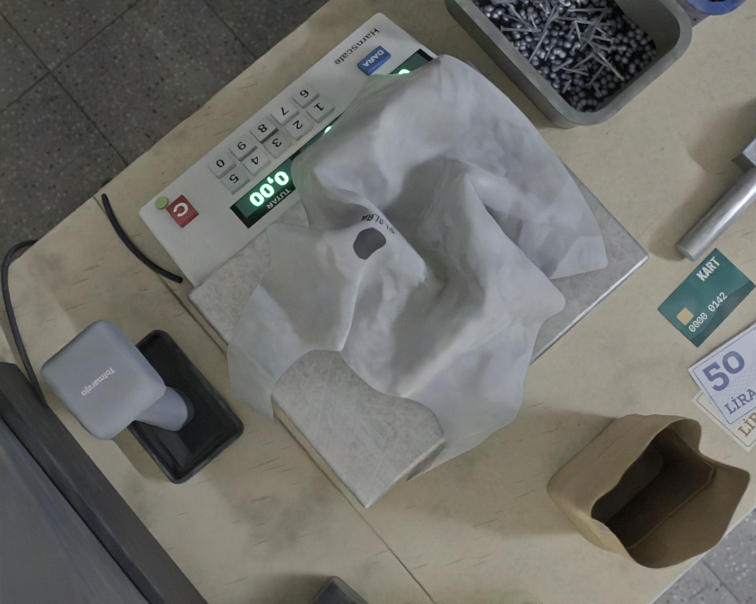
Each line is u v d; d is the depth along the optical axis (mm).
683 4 898
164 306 942
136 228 955
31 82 1946
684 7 902
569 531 903
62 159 1920
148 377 742
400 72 900
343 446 815
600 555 899
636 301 934
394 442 815
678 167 954
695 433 713
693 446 717
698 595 1770
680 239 929
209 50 1950
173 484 916
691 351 926
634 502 889
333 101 910
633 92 853
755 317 930
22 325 942
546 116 952
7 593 725
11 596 723
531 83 858
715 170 953
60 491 819
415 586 897
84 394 735
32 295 946
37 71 1949
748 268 937
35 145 1926
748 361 920
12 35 1962
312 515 909
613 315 933
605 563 897
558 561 899
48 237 955
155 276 947
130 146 1922
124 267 949
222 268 841
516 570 898
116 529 827
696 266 939
